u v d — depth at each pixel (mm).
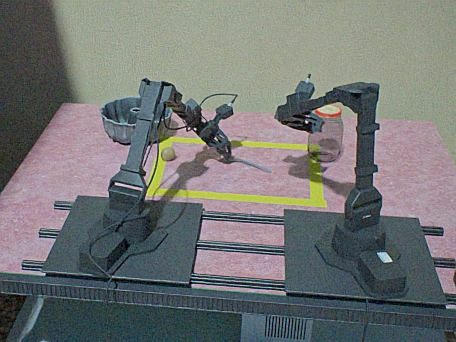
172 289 1728
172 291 1721
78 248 1835
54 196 2125
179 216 1972
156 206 2021
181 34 2699
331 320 1683
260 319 2148
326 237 1860
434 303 1634
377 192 1742
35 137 3020
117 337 2244
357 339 2231
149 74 2799
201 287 1730
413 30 2556
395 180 2204
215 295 1706
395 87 2667
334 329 2273
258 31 2647
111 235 1793
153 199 2107
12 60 2863
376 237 1723
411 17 2535
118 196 1825
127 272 1742
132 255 1802
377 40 2593
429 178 2214
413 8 2519
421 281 1705
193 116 2135
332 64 2663
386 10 2537
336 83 2696
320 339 2232
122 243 1778
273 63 2697
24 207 2069
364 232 1750
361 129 1664
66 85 2879
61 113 2680
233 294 1709
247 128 2552
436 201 2089
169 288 1731
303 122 2054
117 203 1838
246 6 2609
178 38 2709
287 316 1696
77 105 2748
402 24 2552
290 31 2628
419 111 2698
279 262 1820
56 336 2250
